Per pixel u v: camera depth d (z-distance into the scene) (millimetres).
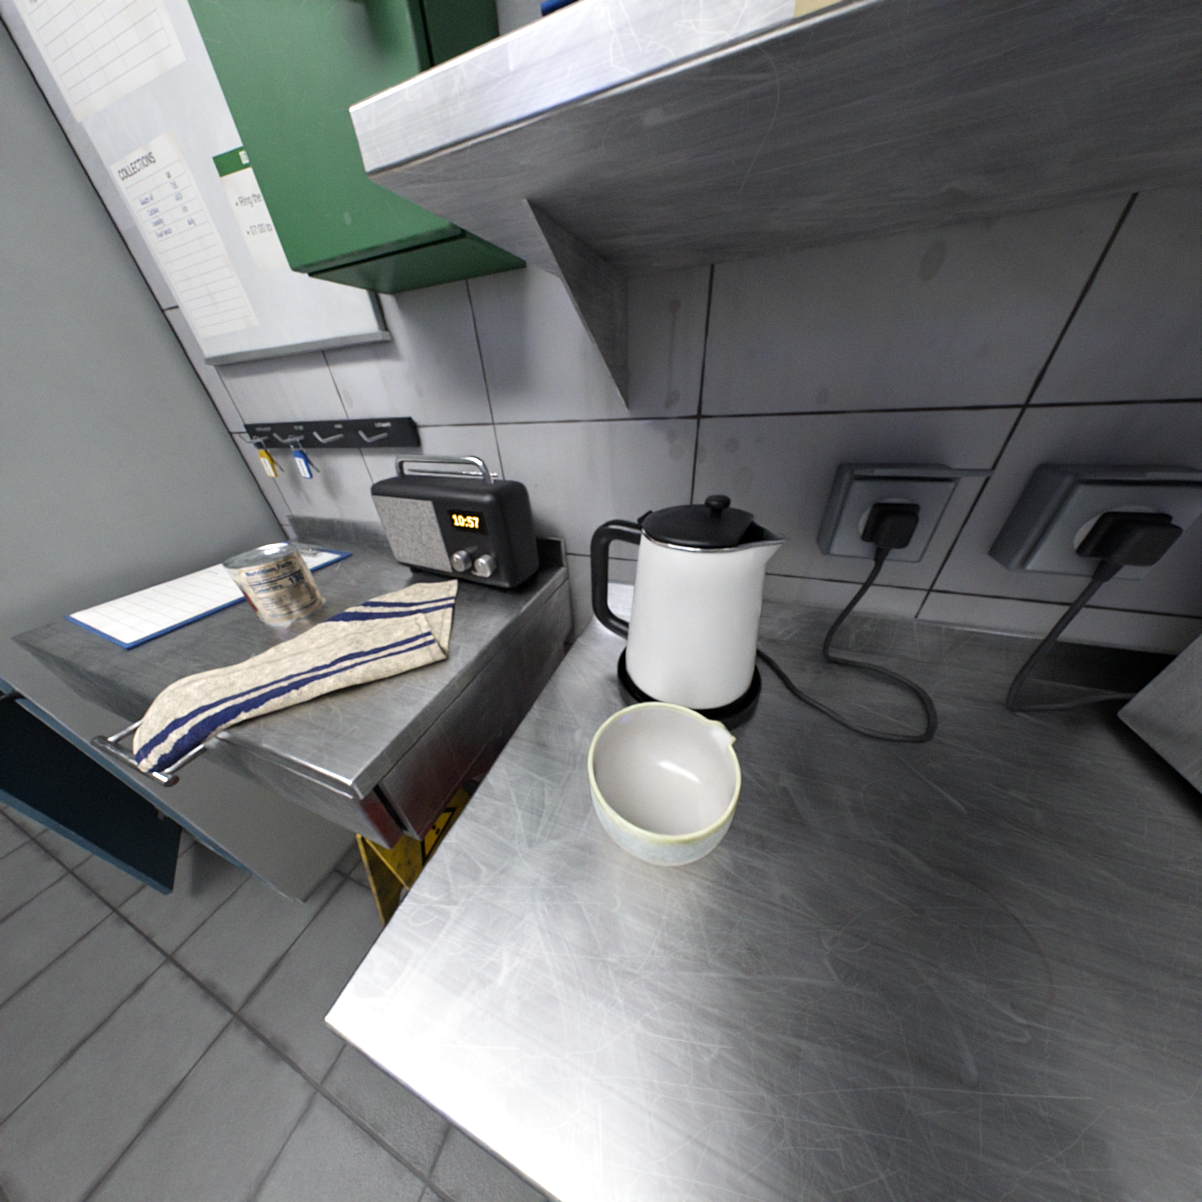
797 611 494
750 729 396
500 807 337
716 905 265
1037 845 286
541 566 606
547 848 304
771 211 247
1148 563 292
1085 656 403
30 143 500
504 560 483
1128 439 319
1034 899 257
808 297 343
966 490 376
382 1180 657
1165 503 294
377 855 805
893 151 188
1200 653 312
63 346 546
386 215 318
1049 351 309
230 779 822
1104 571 314
